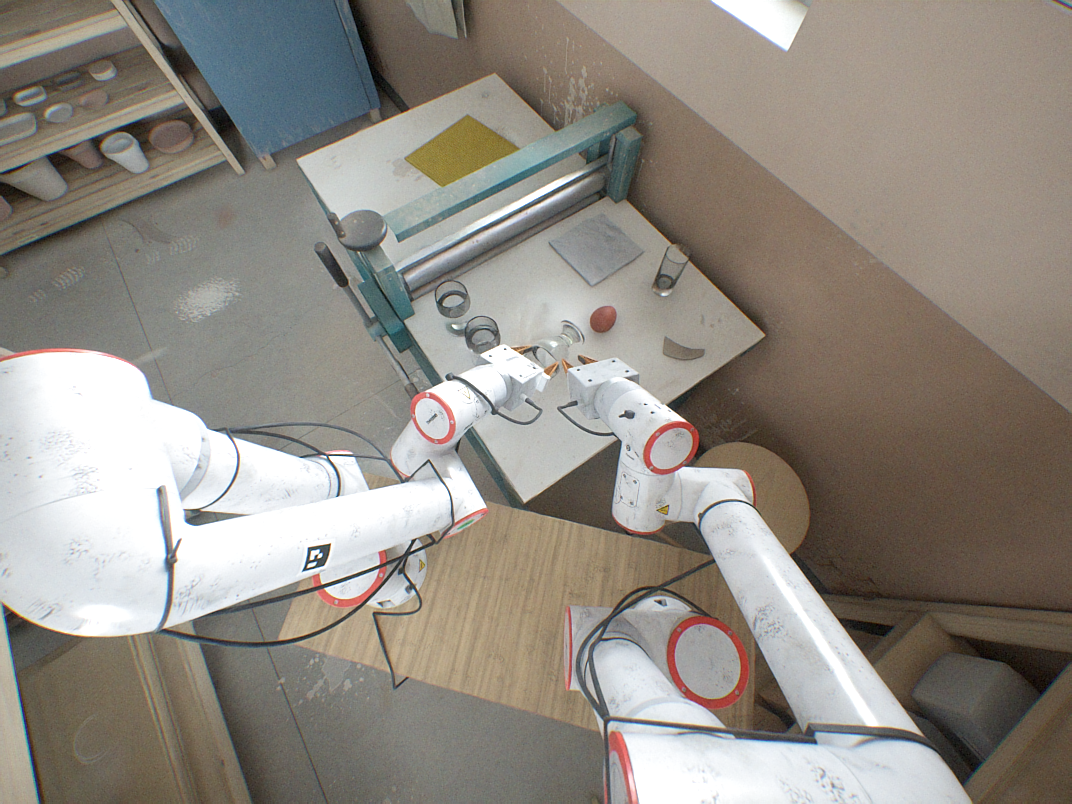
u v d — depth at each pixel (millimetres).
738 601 459
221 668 1517
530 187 1241
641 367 1018
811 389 1084
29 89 1978
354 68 2265
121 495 324
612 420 614
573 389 727
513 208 1087
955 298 719
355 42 2176
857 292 853
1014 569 885
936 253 708
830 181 786
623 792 265
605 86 1125
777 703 1270
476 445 1580
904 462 969
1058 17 489
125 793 1157
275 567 397
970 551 949
